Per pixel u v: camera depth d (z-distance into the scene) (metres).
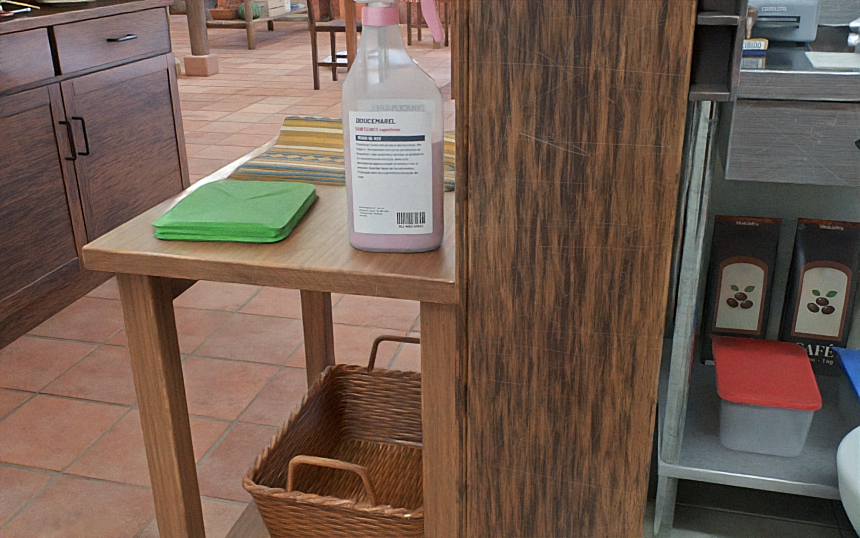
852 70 1.165
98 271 2.788
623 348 0.640
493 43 0.581
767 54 1.317
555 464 0.694
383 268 0.786
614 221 0.605
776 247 1.707
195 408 2.075
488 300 0.655
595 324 0.639
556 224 0.618
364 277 0.780
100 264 0.854
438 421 0.841
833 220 1.680
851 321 1.874
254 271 0.809
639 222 0.601
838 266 1.682
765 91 1.188
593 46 0.565
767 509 1.681
